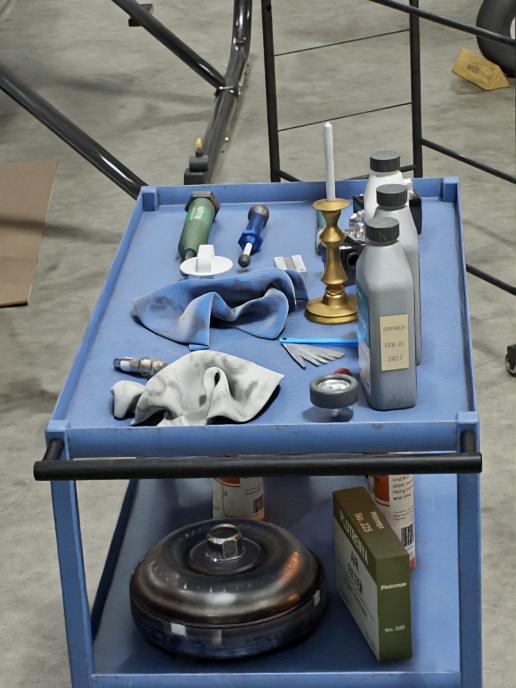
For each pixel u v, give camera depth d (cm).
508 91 683.0
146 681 242.9
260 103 686.8
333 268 264.6
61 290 525.9
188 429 229.0
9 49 781.7
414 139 564.2
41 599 372.3
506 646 347.4
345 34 773.1
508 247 537.1
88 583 377.0
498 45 688.4
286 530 261.5
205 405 237.4
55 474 223.1
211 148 611.9
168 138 653.2
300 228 301.7
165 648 250.8
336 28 783.2
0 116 690.3
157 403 235.0
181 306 269.7
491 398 445.7
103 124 673.4
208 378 241.0
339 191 312.2
